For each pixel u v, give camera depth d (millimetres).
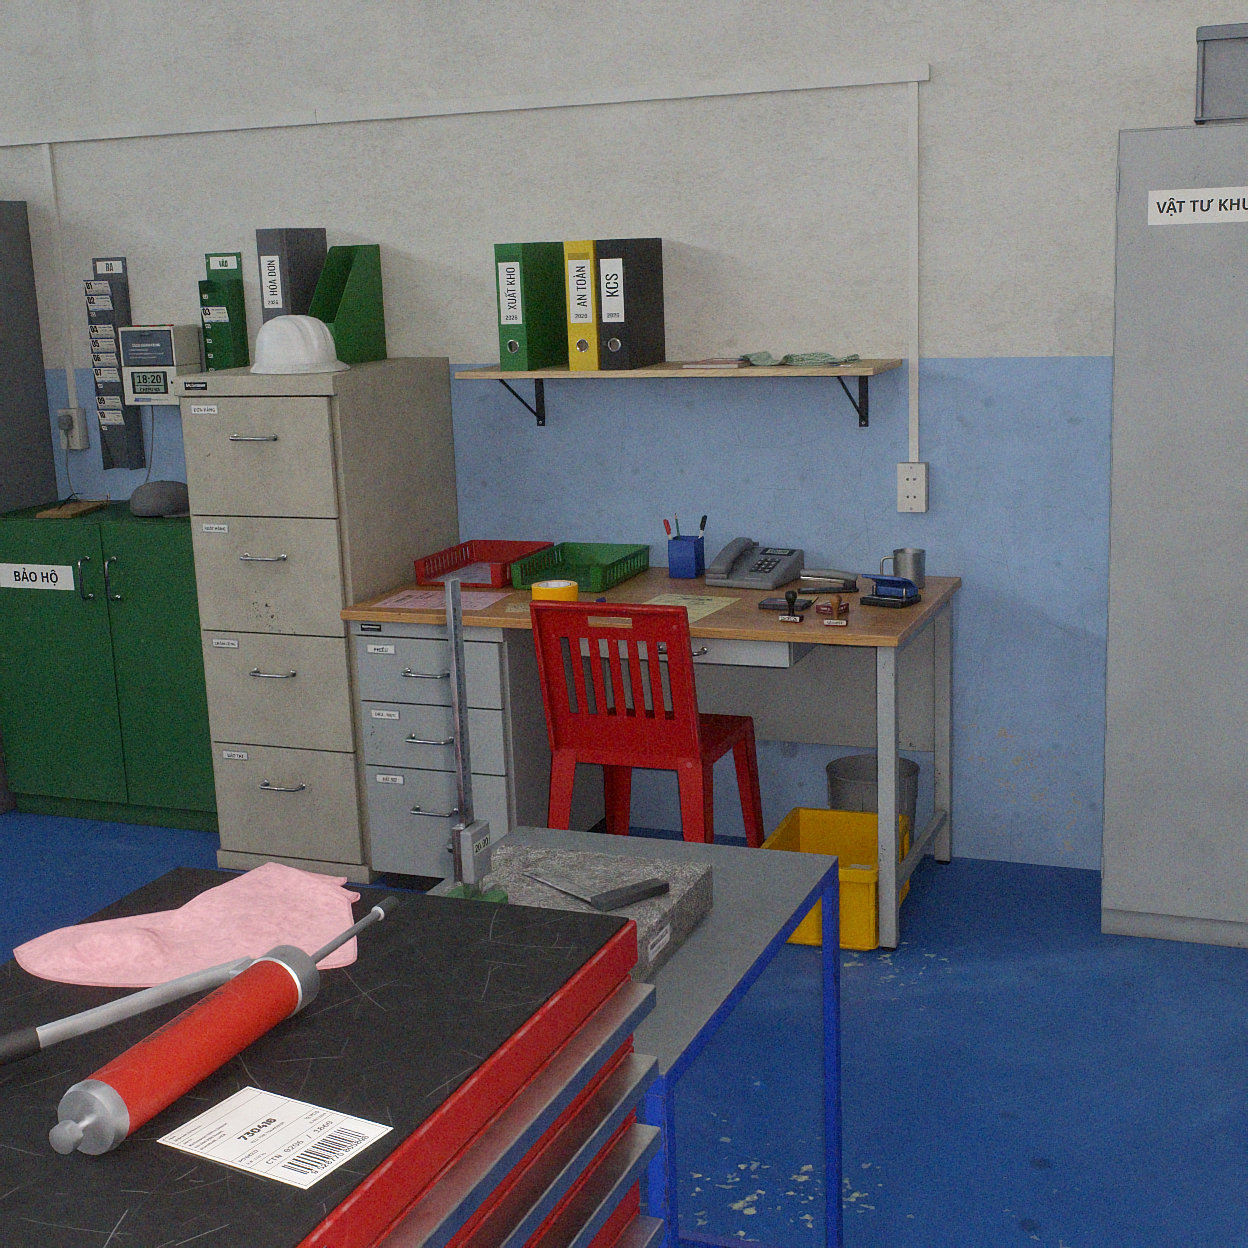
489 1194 1396
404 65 4729
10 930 4371
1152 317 3729
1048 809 4509
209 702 4654
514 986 1599
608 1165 1692
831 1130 2581
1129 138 3670
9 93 5219
